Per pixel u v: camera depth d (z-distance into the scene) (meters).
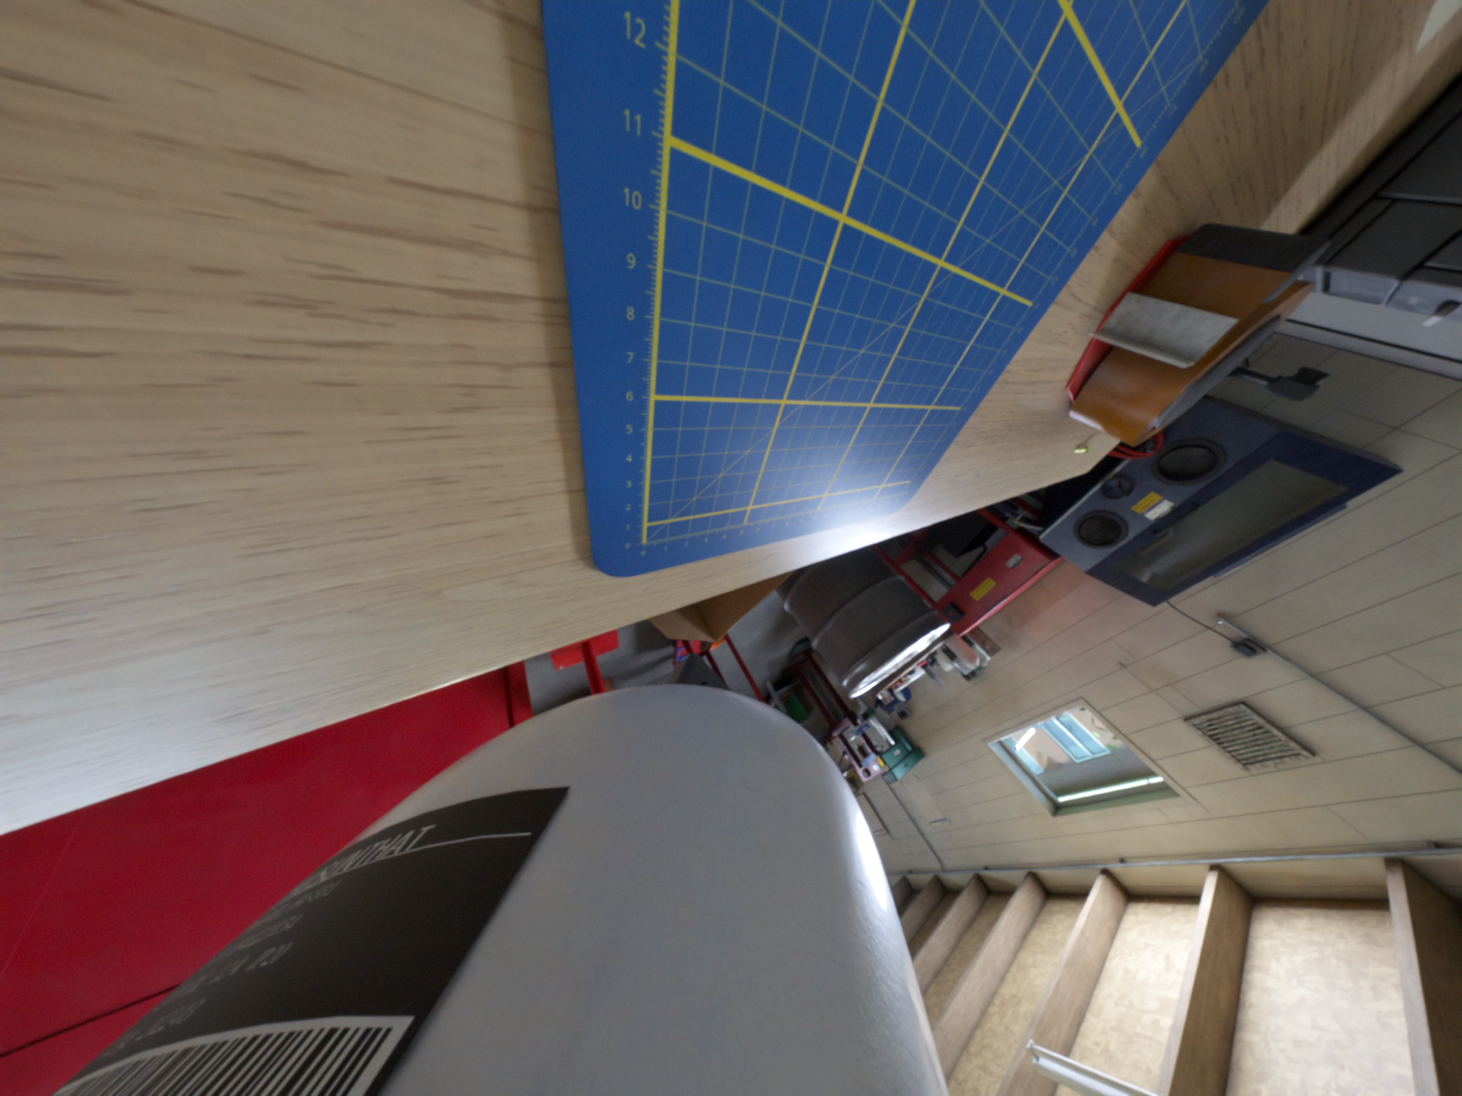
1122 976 1.723
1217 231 0.174
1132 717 1.893
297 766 0.666
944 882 3.360
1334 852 1.437
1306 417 1.275
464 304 0.068
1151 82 0.107
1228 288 0.173
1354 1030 1.134
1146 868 1.990
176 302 0.052
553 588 0.134
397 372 0.070
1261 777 1.558
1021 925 2.339
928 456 0.212
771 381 0.115
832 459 0.163
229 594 0.081
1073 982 1.751
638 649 2.039
